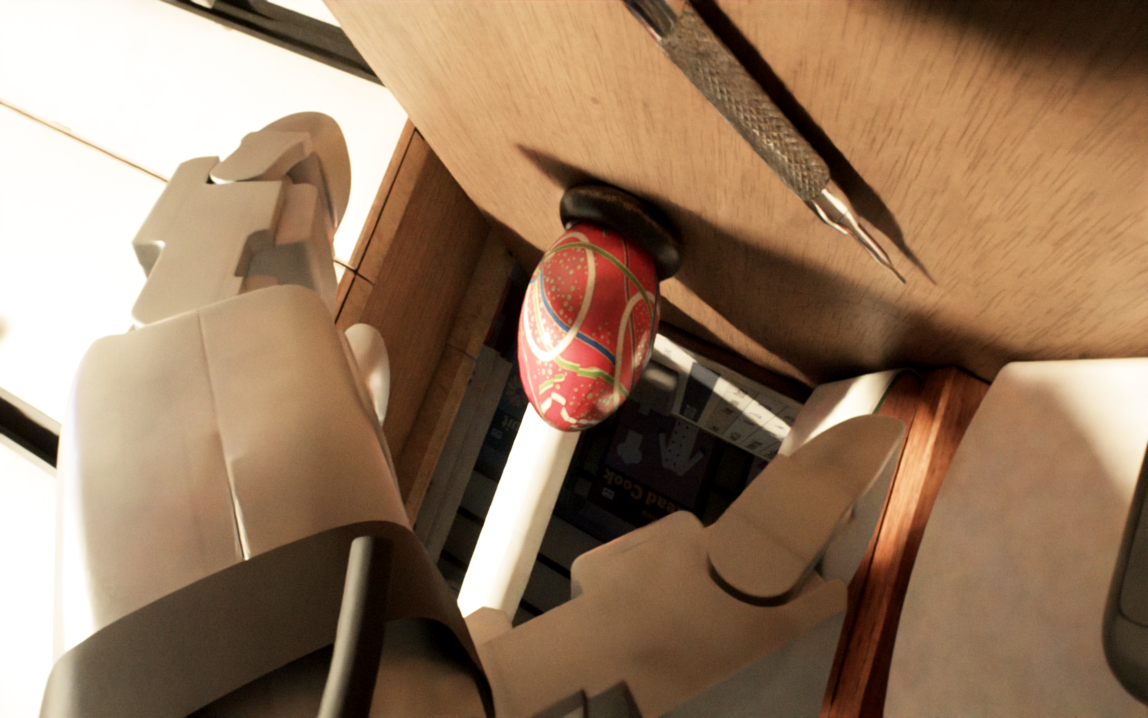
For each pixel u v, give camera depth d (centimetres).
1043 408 15.4
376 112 26.7
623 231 19.3
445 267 33.9
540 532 25.6
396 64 19.5
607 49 13.8
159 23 30.6
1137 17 8.5
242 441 7.7
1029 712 12.9
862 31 10.4
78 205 29.5
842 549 10.7
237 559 6.8
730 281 22.2
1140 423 13.4
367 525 7.1
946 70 10.3
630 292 19.0
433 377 36.1
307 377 8.5
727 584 9.7
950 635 14.8
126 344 8.7
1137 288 13.0
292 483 7.4
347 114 27.0
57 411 27.3
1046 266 13.6
